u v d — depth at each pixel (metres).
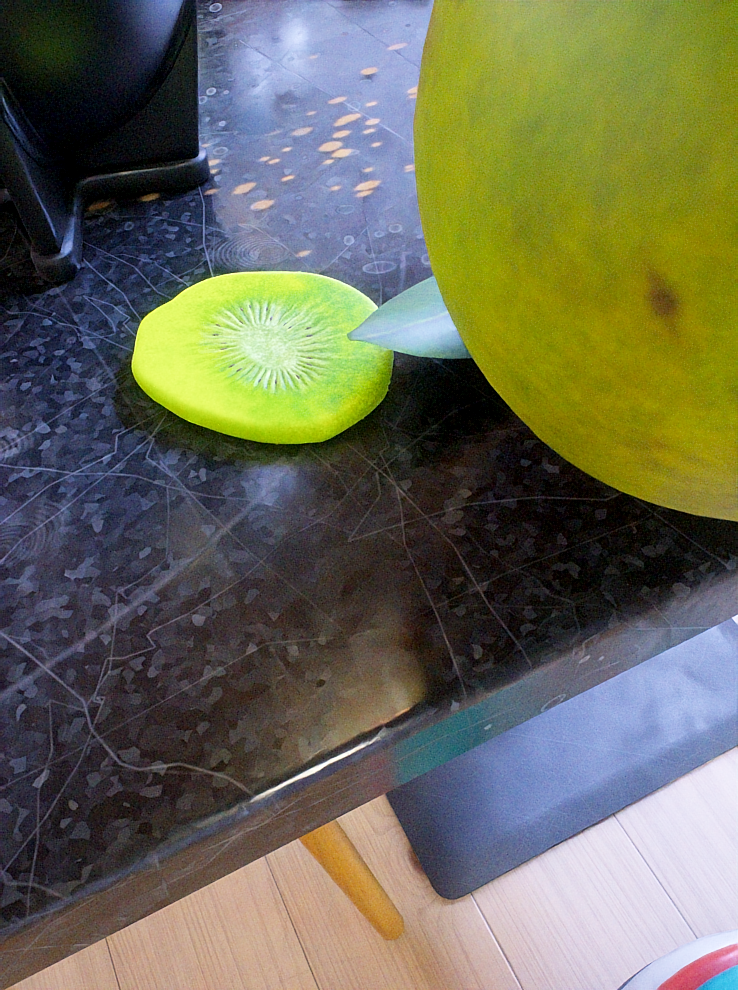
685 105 0.058
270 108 0.235
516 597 0.138
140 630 0.138
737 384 0.069
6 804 0.122
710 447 0.078
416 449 0.158
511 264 0.076
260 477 0.156
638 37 0.060
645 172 0.062
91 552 0.148
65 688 0.133
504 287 0.079
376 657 0.133
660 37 0.059
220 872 0.131
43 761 0.126
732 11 0.055
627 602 0.136
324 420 0.157
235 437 0.162
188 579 0.143
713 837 0.840
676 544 0.142
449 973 0.782
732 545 0.141
